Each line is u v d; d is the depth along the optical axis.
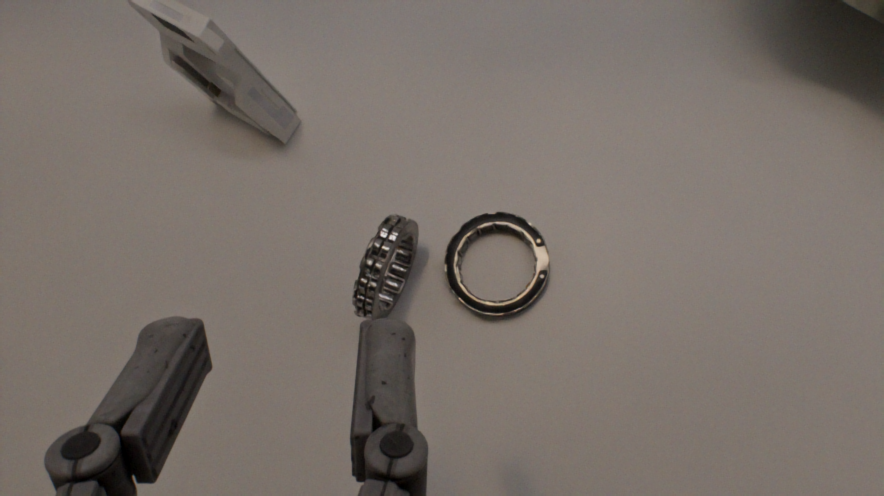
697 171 0.421
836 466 0.366
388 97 0.480
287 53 0.507
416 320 0.435
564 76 0.456
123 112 0.524
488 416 0.410
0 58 0.565
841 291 0.387
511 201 0.441
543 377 0.409
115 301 0.484
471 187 0.450
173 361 0.129
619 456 0.390
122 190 0.506
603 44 0.456
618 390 0.399
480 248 0.438
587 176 0.435
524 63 0.464
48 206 0.517
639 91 0.442
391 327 0.140
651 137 0.433
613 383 0.400
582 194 0.433
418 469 0.108
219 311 0.465
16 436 0.473
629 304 0.410
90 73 0.541
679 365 0.395
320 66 0.498
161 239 0.489
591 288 0.417
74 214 0.510
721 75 0.434
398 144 0.469
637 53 0.449
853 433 0.368
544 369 0.410
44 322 0.492
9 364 0.489
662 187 0.423
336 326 0.445
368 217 0.460
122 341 0.475
